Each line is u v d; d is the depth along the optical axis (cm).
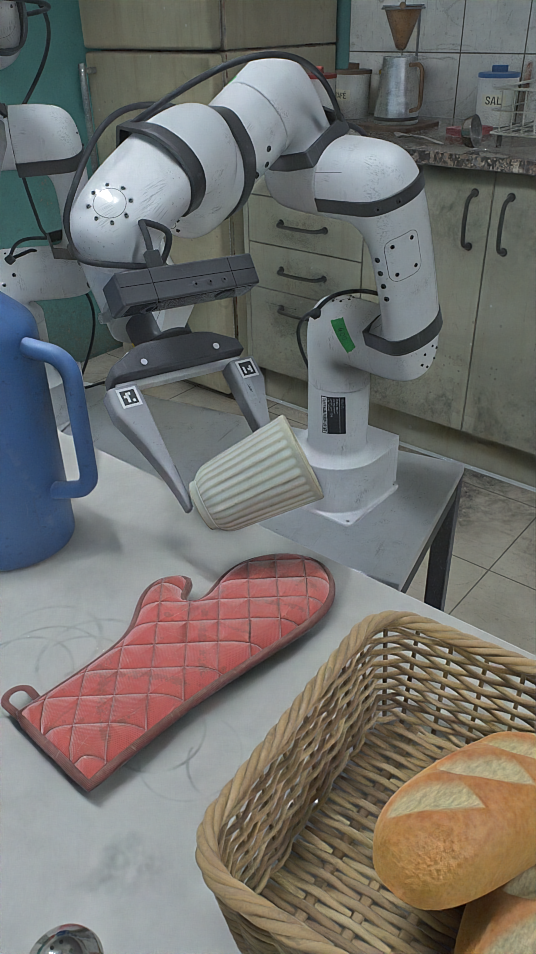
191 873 42.9
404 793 36.9
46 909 41.4
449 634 46.5
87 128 239.9
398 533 96.9
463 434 219.3
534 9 205.1
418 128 208.1
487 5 212.2
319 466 97.1
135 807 46.6
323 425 96.1
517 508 205.0
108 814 46.2
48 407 63.2
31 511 64.2
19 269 110.4
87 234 58.9
